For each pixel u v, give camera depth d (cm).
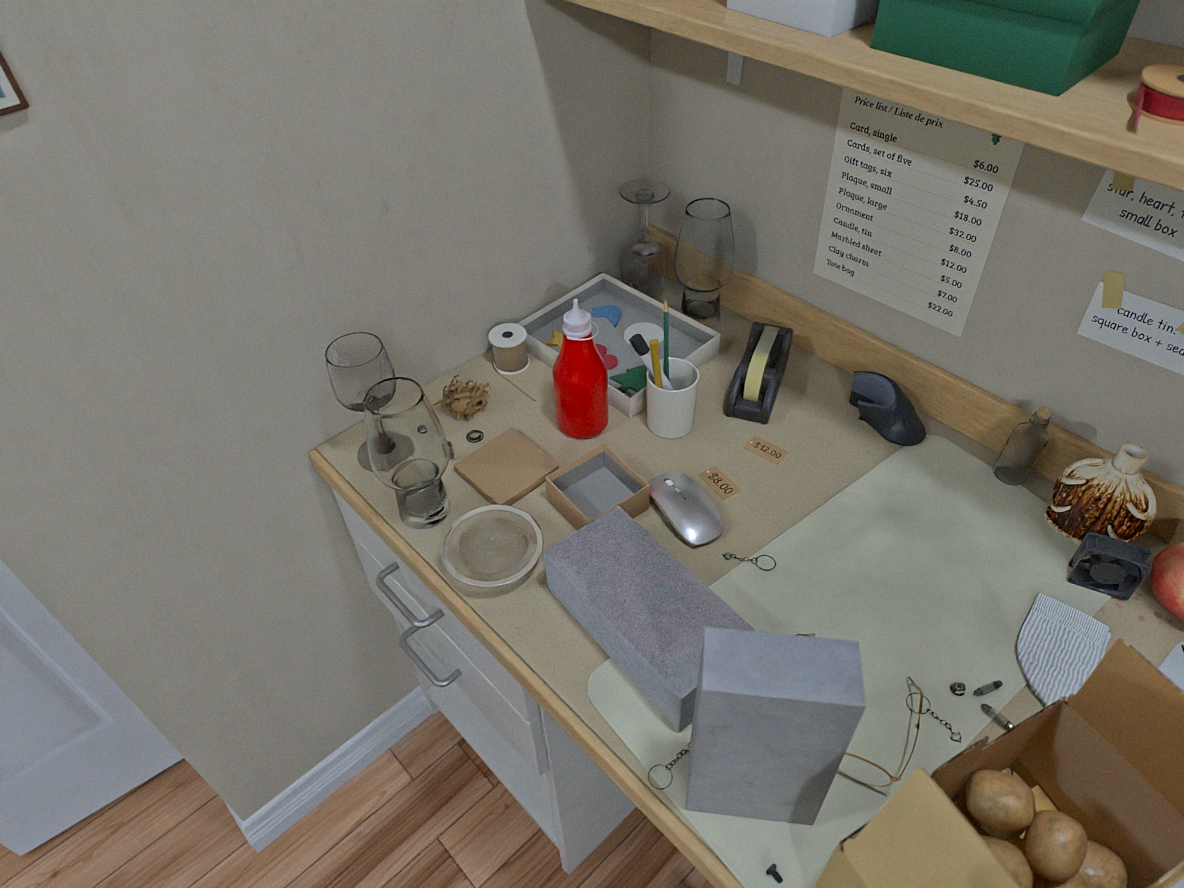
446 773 149.7
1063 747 65.0
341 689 135.6
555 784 109.5
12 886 138.0
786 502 95.4
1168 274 76.9
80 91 67.4
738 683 54.9
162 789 149.1
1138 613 83.3
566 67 101.9
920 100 63.8
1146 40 68.6
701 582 79.6
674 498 93.1
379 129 88.2
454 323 110.9
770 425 104.9
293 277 90.1
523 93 99.3
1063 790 66.8
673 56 108.1
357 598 126.4
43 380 77.0
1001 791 61.1
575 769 112.1
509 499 95.5
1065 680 77.2
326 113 83.1
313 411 101.6
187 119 74.2
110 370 81.0
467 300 110.4
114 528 90.4
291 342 94.2
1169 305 78.3
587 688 78.8
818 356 114.7
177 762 152.7
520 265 114.1
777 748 59.5
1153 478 87.2
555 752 103.6
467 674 105.3
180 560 99.0
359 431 106.4
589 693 78.4
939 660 79.8
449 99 92.4
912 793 49.7
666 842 139.9
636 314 122.5
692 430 104.7
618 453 102.1
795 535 91.5
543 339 118.8
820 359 114.2
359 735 145.8
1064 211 81.1
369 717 145.9
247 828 135.7
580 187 114.6
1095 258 81.1
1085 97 60.6
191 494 95.2
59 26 64.2
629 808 141.6
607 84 108.2
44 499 83.1
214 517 99.2
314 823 143.9
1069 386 90.2
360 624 130.3
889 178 93.4
